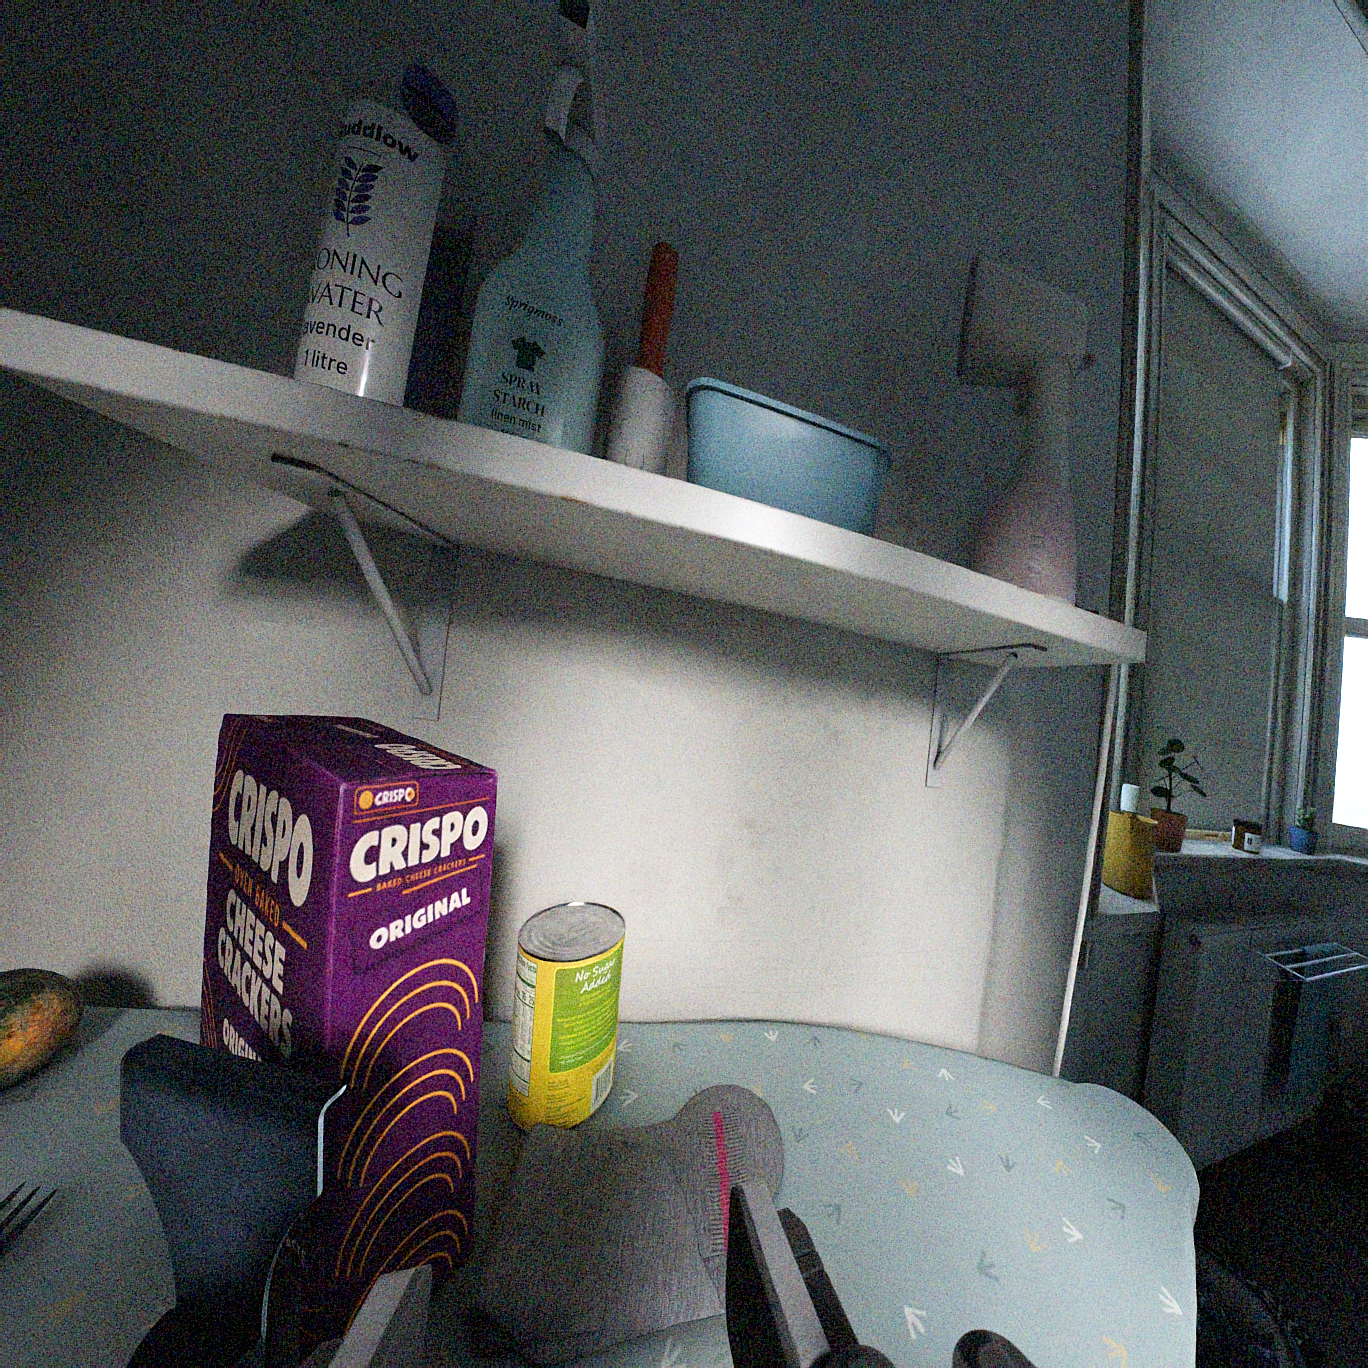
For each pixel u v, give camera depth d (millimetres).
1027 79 532
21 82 245
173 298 280
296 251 304
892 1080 353
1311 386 1498
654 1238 206
